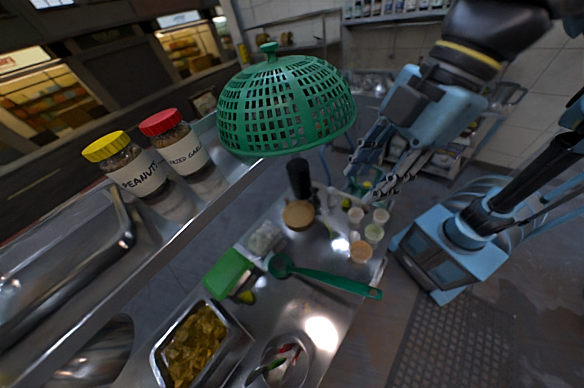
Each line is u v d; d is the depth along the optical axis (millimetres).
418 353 927
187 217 246
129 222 214
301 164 777
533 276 1047
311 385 406
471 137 1403
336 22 1628
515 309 959
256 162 305
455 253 755
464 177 1723
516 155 1477
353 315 499
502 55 113
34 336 160
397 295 1161
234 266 599
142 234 239
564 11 88
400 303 1125
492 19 104
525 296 989
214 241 1745
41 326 167
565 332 839
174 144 253
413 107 150
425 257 945
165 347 499
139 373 464
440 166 1695
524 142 1378
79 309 174
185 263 1623
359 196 1120
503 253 708
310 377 417
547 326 873
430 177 1808
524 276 1060
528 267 1088
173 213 257
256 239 714
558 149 344
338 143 2211
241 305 571
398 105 162
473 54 117
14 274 223
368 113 1671
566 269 1028
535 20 92
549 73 1041
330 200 763
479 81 128
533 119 1246
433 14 1081
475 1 114
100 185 306
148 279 213
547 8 88
